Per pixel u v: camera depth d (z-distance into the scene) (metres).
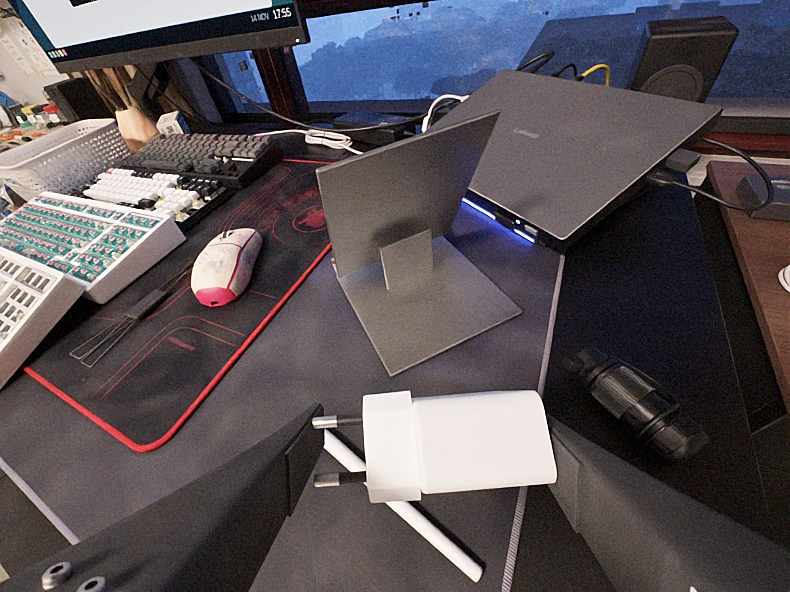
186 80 0.946
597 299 0.306
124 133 0.806
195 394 0.291
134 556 0.056
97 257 0.431
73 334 0.372
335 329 0.325
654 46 0.375
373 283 0.356
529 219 0.347
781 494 0.346
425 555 0.193
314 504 0.221
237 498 0.073
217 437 0.264
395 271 0.332
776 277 0.340
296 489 0.100
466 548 0.193
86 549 0.058
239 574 0.069
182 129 0.781
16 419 0.306
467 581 0.182
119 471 0.256
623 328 0.281
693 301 0.289
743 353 0.341
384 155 0.214
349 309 0.341
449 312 0.313
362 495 0.220
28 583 0.051
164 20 0.512
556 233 0.325
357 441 0.246
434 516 0.206
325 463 0.238
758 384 0.310
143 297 0.400
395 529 0.204
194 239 0.478
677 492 0.072
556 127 0.403
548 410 0.243
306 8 0.722
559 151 0.380
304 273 0.385
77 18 0.585
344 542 0.203
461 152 0.249
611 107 0.383
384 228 0.301
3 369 0.331
